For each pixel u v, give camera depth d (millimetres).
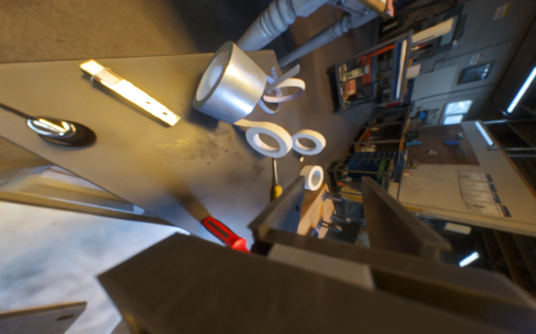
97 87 145
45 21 447
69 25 478
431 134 3285
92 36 514
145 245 243
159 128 186
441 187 2073
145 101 170
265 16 476
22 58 429
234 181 284
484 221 1555
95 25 516
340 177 2300
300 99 1531
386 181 1861
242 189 302
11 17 410
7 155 433
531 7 2754
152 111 166
